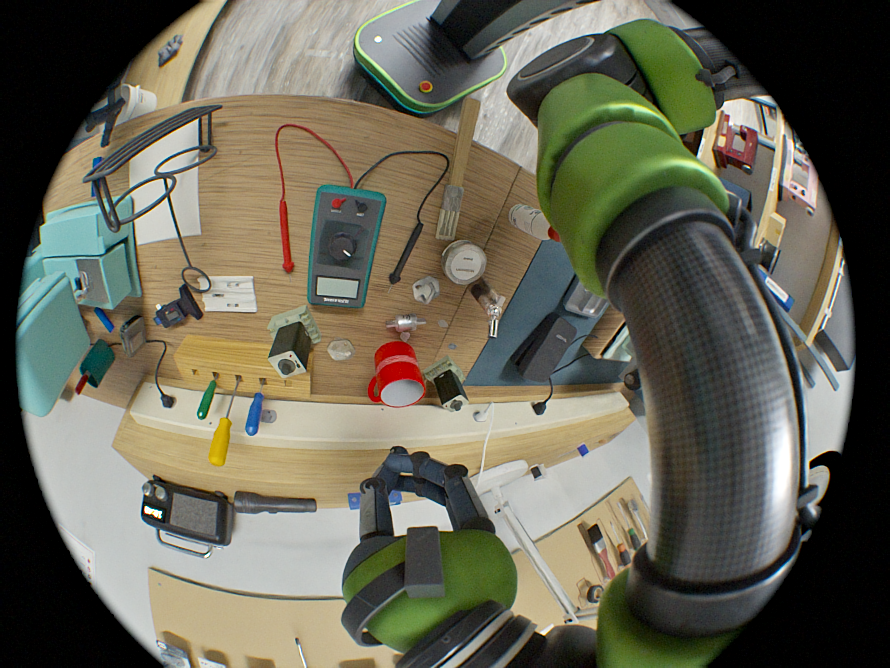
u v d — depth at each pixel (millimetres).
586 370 739
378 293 364
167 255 197
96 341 171
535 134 872
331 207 231
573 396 813
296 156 200
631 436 1082
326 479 346
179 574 146
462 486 139
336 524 431
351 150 217
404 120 207
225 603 161
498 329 484
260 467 309
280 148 185
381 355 416
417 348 463
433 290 355
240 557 270
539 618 313
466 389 601
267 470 312
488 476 471
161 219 160
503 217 328
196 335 296
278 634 165
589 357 684
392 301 380
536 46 487
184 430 261
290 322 323
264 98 131
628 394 1197
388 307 386
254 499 303
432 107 572
